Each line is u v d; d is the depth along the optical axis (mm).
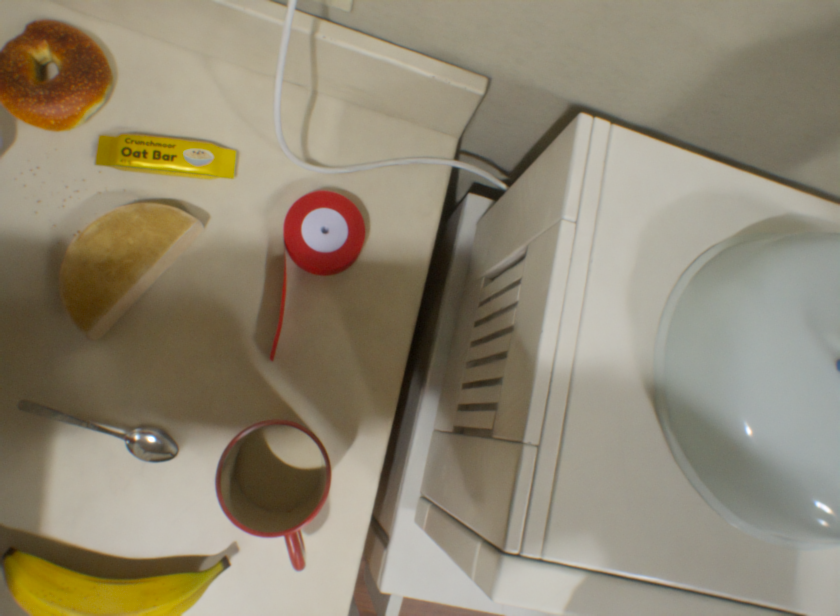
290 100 563
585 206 382
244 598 470
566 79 517
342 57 505
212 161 516
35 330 474
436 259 747
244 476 482
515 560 330
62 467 459
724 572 354
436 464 524
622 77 497
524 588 327
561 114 570
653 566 344
